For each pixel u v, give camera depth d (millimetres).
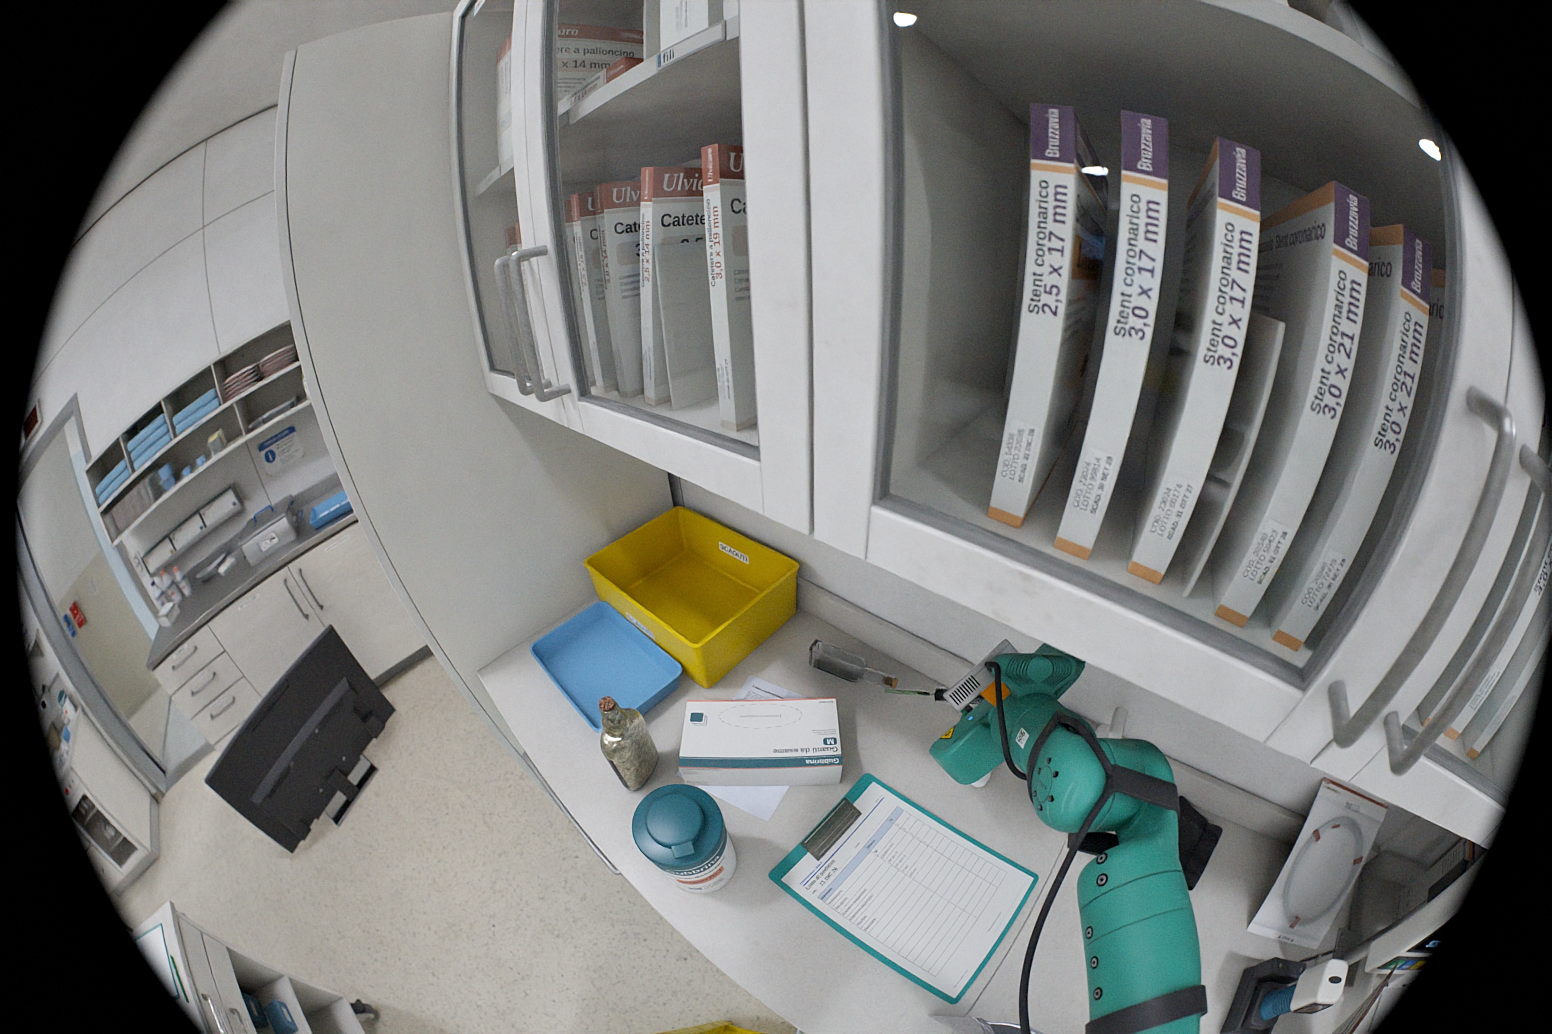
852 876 540
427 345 579
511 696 799
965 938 443
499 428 739
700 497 1102
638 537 1038
